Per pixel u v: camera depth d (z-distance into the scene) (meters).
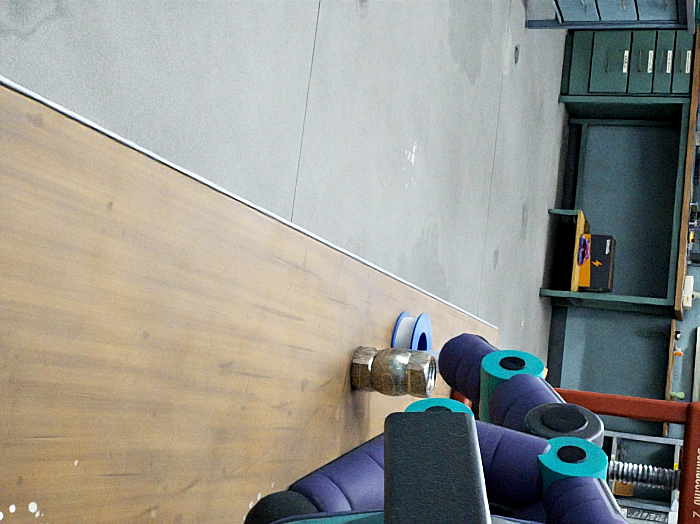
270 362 0.502
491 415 0.240
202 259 0.429
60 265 0.337
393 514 0.134
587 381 7.065
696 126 6.600
